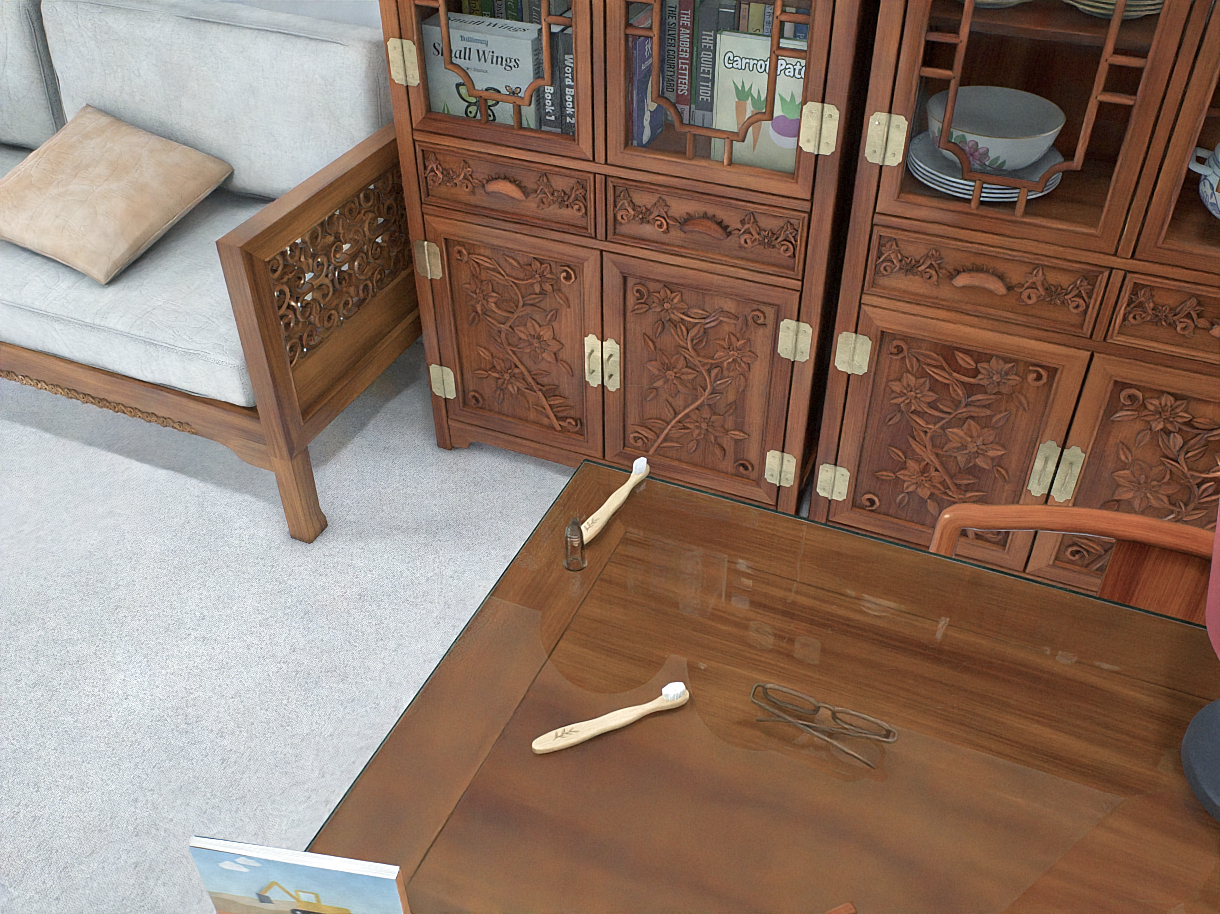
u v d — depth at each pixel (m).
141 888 1.814
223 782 1.969
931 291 1.955
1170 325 1.823
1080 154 1.719
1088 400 1.951
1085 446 2.005
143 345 2.274
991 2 1.699
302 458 2.328
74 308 2.343
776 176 1.936
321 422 2.360
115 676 2.155
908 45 1.722
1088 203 1.933
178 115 2.618
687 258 2.107
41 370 2.463
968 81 2.076
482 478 2.610
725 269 2.086
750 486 2.375
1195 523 2.018
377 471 2.631
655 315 2.223
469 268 2.342
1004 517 1.292
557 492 2.571
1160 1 1.651
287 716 2.080
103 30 2.573
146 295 2.372
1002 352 1.963
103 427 2.765
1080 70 1.989
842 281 2.005
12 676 2.155
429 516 2.508
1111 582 1.327
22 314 2.374
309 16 2.602
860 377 2.108
